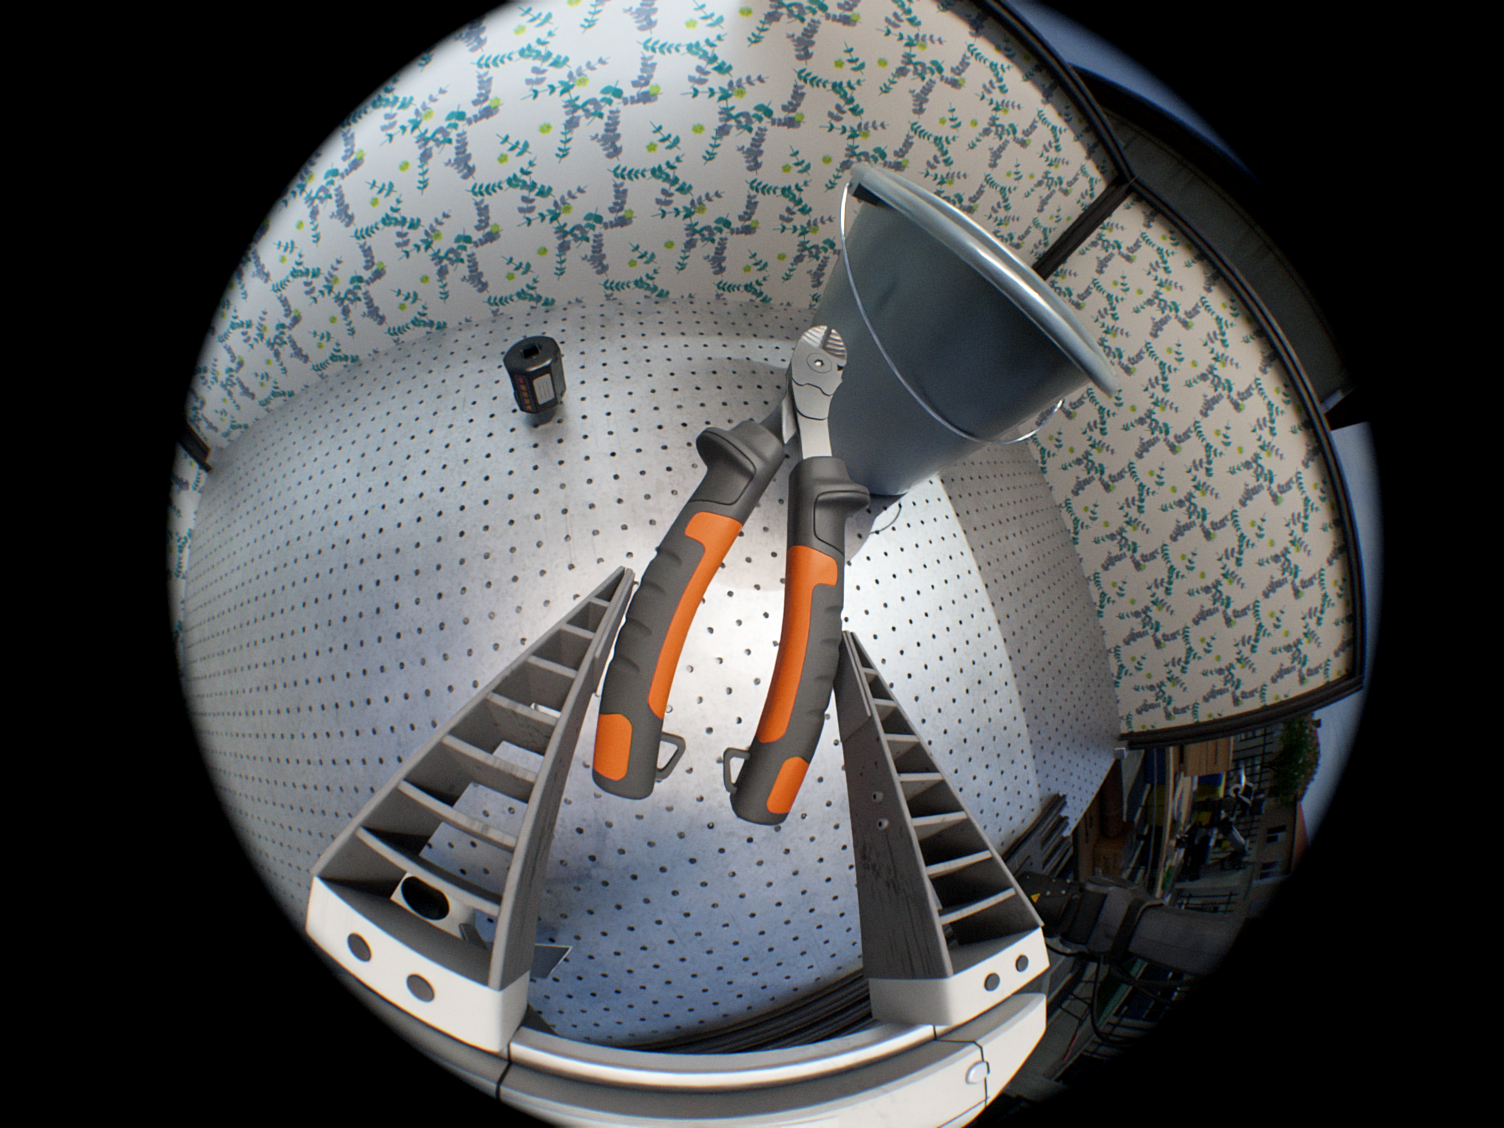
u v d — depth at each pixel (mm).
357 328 173
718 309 427
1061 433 536
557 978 115
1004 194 288
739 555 314
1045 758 360
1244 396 174
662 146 197
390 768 140
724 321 420
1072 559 539
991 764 328
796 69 127
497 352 293
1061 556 523
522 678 61
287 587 122
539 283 299
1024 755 349
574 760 211
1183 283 197
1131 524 438
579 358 326
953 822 65
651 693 87
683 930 180
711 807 232
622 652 89
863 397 271
